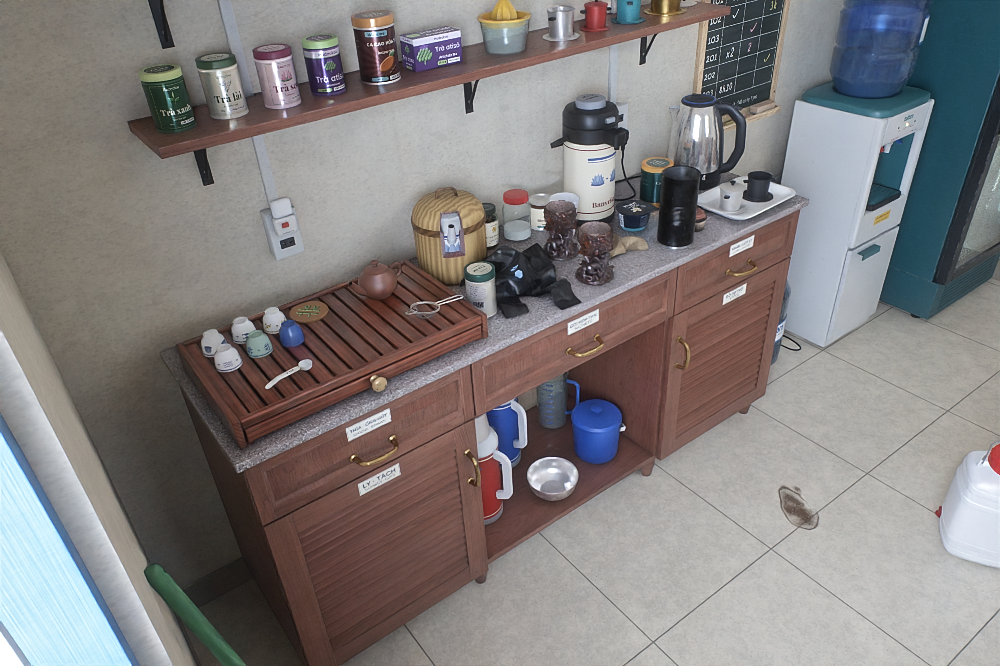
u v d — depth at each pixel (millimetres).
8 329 520
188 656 1396
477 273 1757
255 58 1503
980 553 2125
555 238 2022
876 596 2100
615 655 1989
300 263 1902
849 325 3048
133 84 1507
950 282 3109
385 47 1625
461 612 2122
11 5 1342
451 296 1786
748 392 2616
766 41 2608
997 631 1998
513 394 1853
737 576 2175
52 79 1424
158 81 1394
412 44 1695
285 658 2034
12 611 477
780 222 2254
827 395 2822
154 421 1850
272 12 1605
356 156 1867
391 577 1879
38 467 493
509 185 2206
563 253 2023
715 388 2467
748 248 2215
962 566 2169
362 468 1651
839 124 2630
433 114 1948
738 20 2476
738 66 2576
